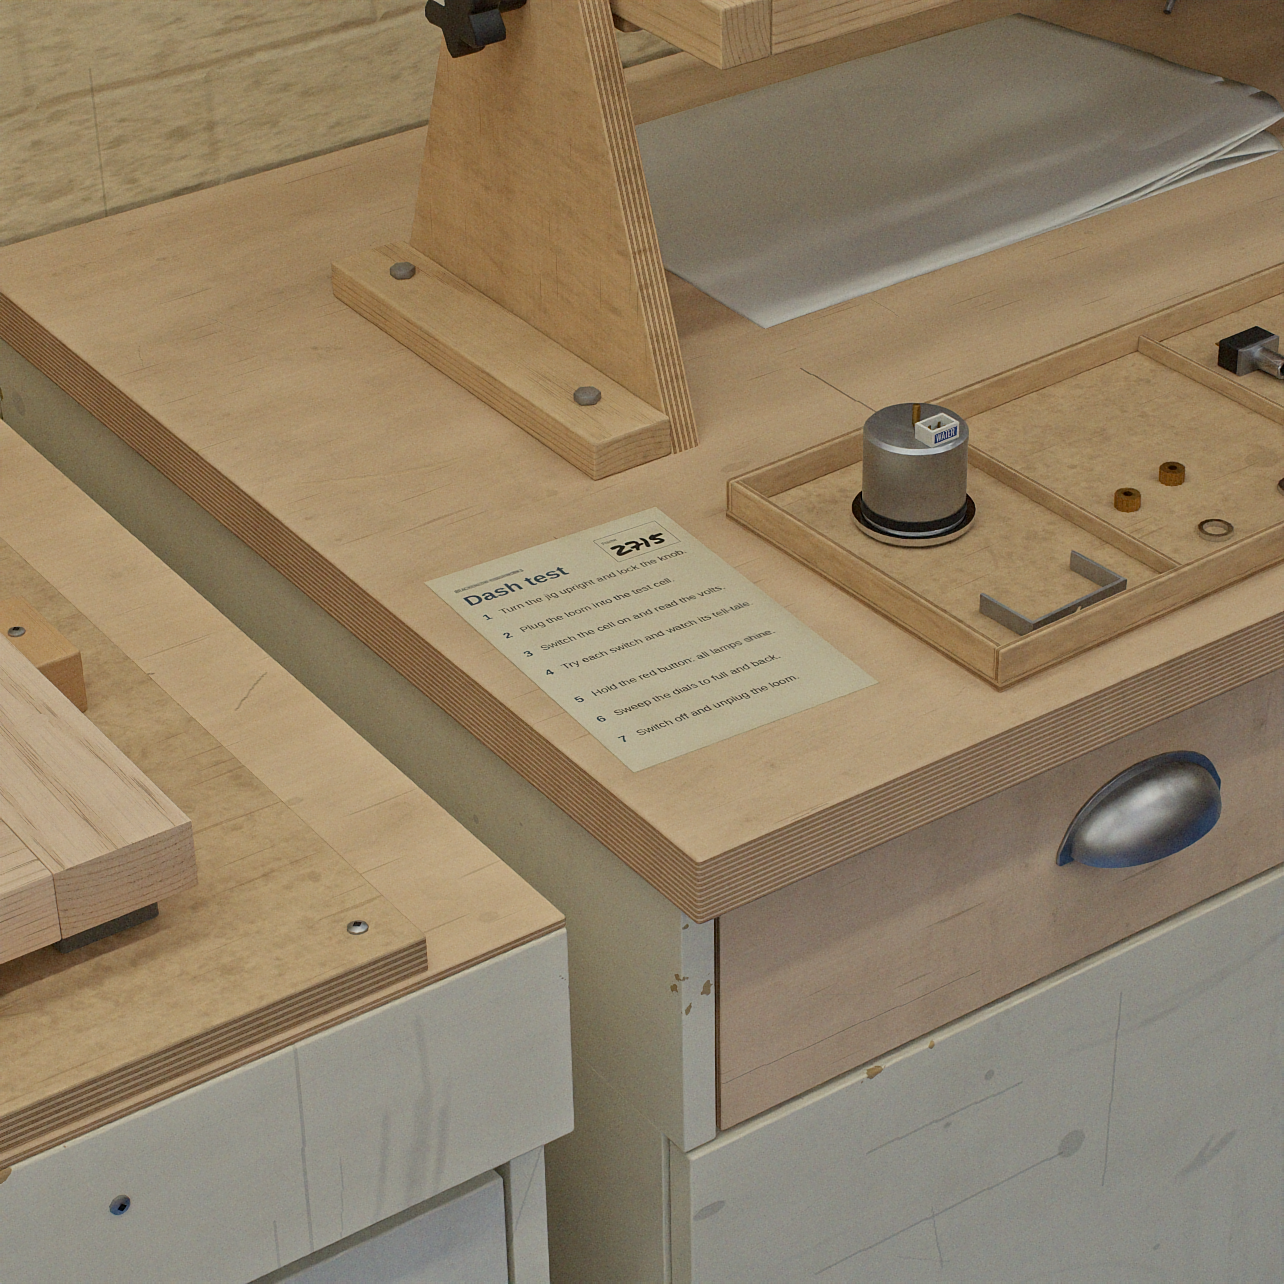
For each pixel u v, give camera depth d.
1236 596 1.557
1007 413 1.702
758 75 2.094
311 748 1.463
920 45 2.120
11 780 1.319
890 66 2.092
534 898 1.367
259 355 1.782
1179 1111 1.727
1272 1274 1.853
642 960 1.482
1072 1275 1.736
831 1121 1.559
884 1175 1.602
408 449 1.691
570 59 1.639
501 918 1.356
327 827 1.412
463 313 1.771
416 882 1.378
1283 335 1.770
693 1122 1.504
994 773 1.476
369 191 1.957
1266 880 1.683
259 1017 1.285
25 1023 1.275
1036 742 1.484
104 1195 1.274
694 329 1.799
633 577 1.580
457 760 1.577
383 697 1.624
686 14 1.586
